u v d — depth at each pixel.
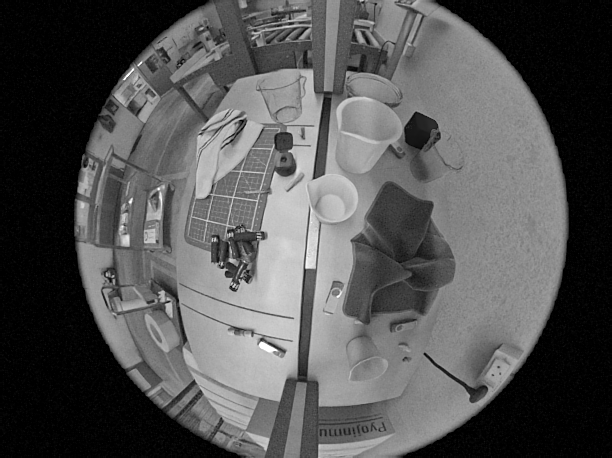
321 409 0.216
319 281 0.232
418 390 0.191
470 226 0.241
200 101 1.189
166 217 0.991
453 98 0.220
